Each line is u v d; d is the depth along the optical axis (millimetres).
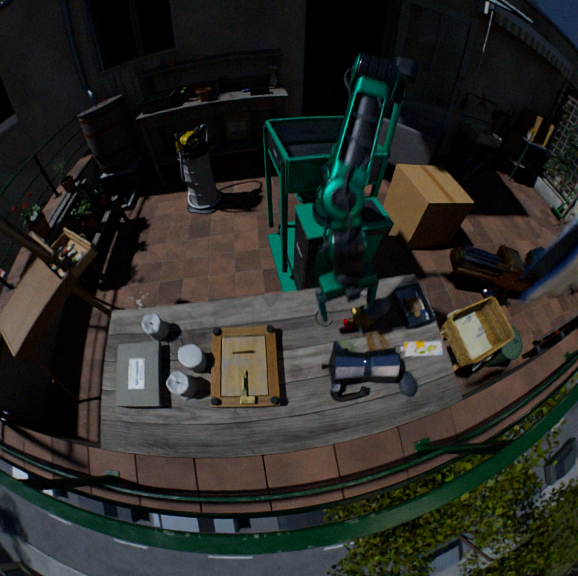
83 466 588
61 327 1487
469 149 2648
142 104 1685
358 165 439
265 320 814
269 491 640
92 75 1530
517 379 807
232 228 2075
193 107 1804
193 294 1708
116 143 1862
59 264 826
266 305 845
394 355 641
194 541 232
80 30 1053
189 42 1611
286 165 929
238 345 734
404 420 619
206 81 2012
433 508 259
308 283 1250
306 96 3533
